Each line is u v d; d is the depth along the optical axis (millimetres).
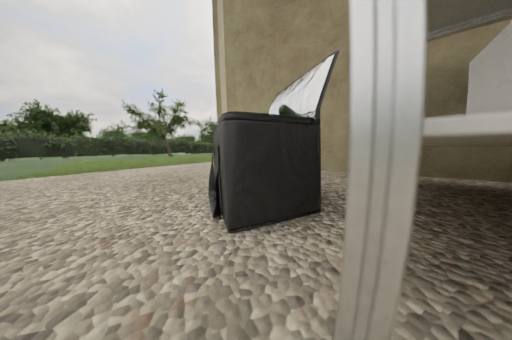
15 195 763
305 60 1427
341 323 107
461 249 264
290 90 662
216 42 2286
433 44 865
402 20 67
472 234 307
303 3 1358
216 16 2216
